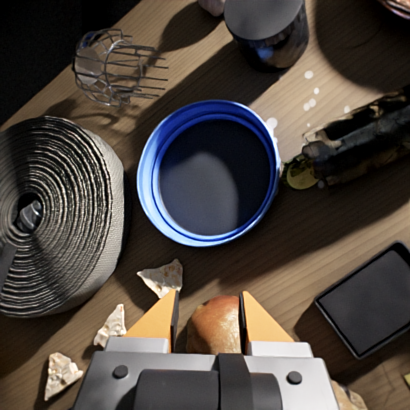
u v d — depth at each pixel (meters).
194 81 0.517
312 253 0.429
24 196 0.545
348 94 0.441
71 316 0.531
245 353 0.210
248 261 0.454
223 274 0.462
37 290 0.502
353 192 0.423
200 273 0.473
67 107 0.591
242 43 0.429
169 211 0.498
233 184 0.469
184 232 0.476
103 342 0.495
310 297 0.423
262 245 0.451
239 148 0.474
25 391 0.540
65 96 0.595
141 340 0.189
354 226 0.418
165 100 0.529
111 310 0.510
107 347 0.184
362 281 0.396
